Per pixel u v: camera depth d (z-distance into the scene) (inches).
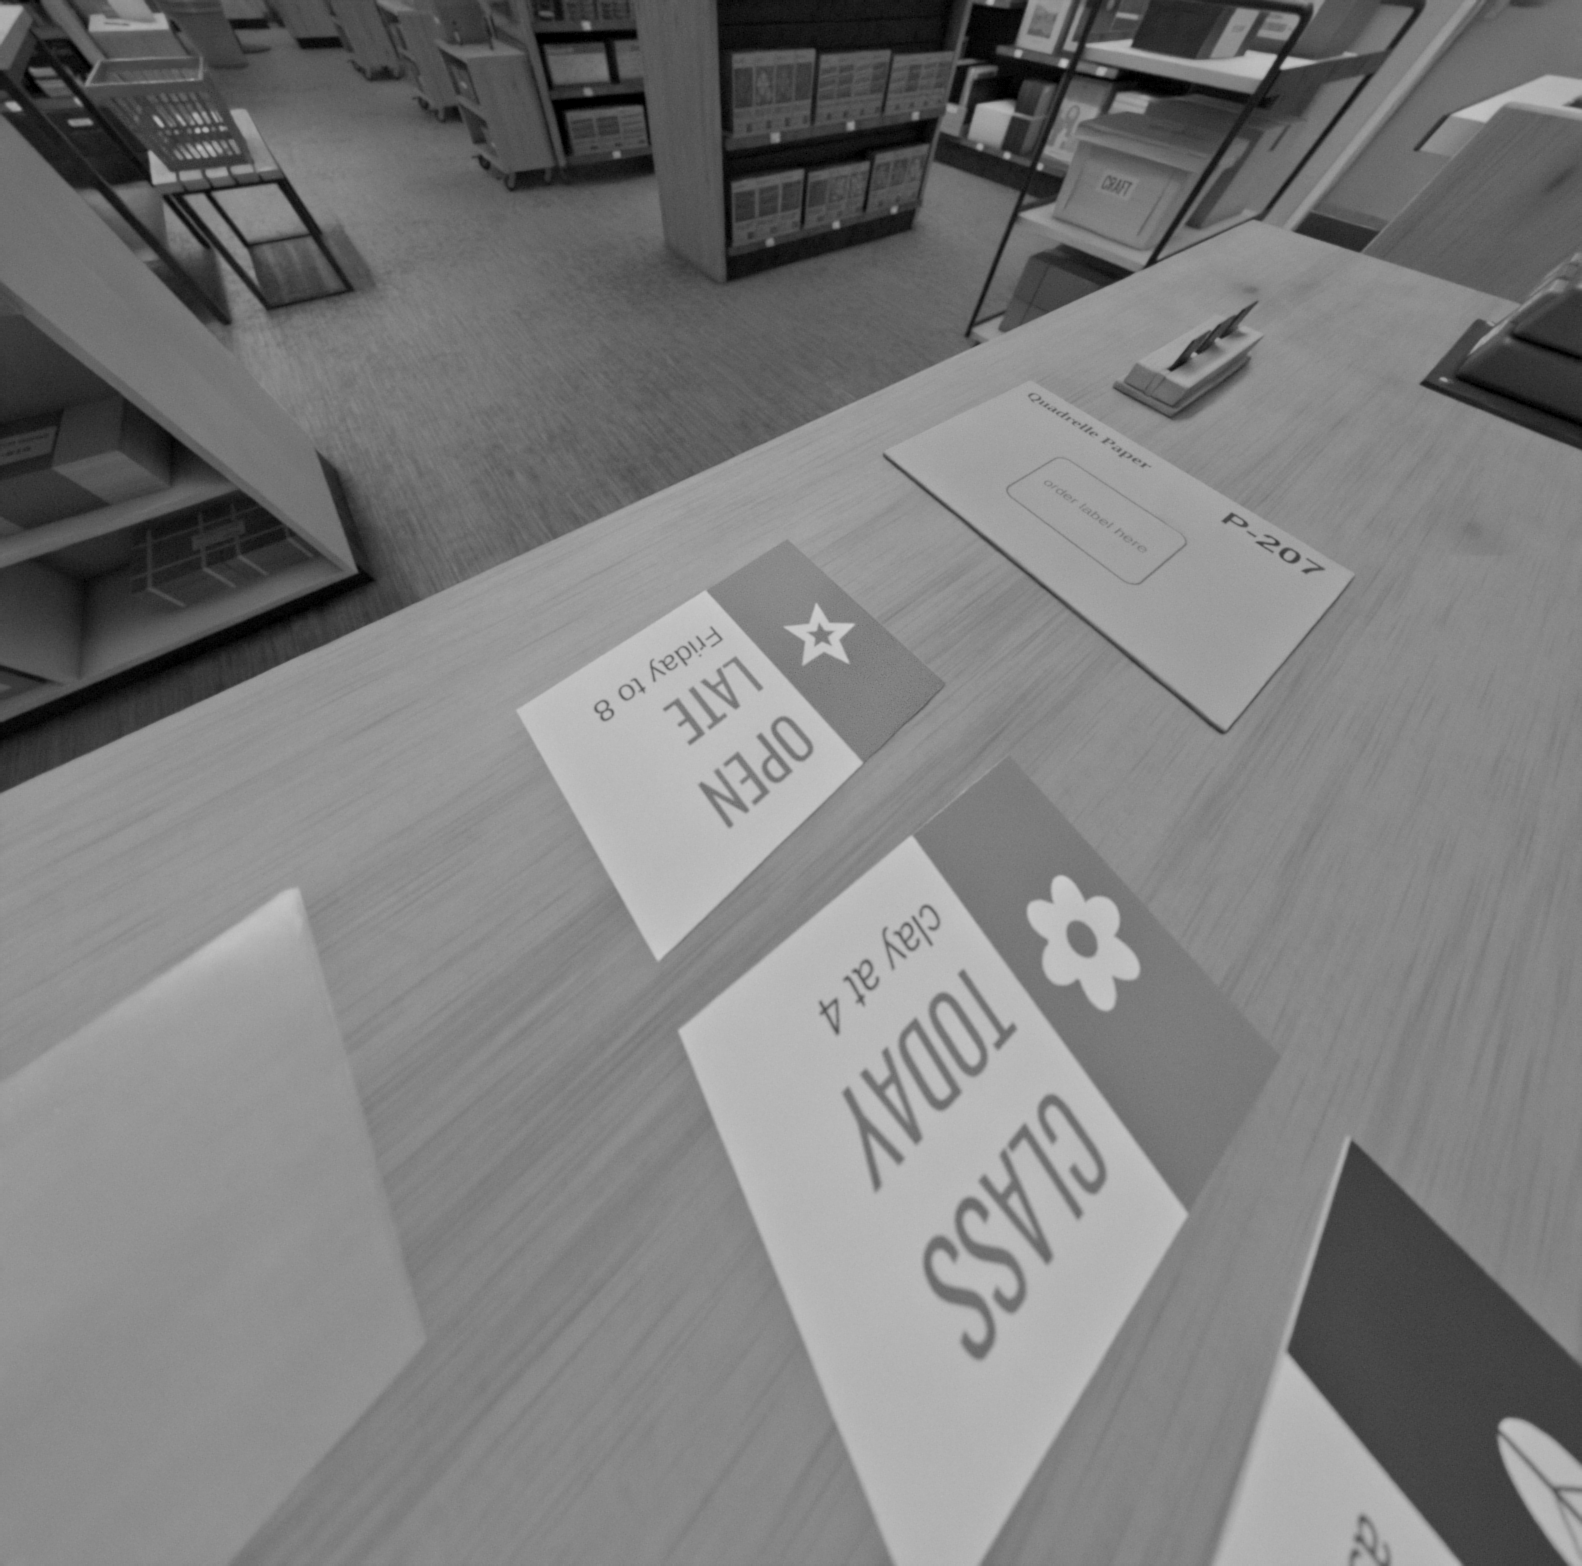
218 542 42.93
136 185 107.55
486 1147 4.44
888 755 6.67
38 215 30.44
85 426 33.30
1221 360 11.77
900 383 11.99
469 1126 4.51
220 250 72.08
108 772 6.12
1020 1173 4.46
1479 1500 3.60
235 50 172.14
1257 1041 5.07
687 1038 4.89
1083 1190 4.41
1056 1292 4.08
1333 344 14.15
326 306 80.96
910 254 103.91
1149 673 7.58
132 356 31.20
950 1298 4.04
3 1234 4.04
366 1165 4.34
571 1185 4.33
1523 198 17.15
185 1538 3.34
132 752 6.27
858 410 11.26
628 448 63.43
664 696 6.98
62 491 31.97
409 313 80.81
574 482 59.34
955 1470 3.59
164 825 5.81
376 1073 4.68
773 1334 3.92
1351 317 15.24
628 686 7.04
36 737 39.56
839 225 97.53
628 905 5.51
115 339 30.50
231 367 46.07
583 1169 4.38
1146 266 53.01
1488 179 17.49
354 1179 4.29
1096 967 5.37
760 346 79.55
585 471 60.55
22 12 66.51
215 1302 3.89
